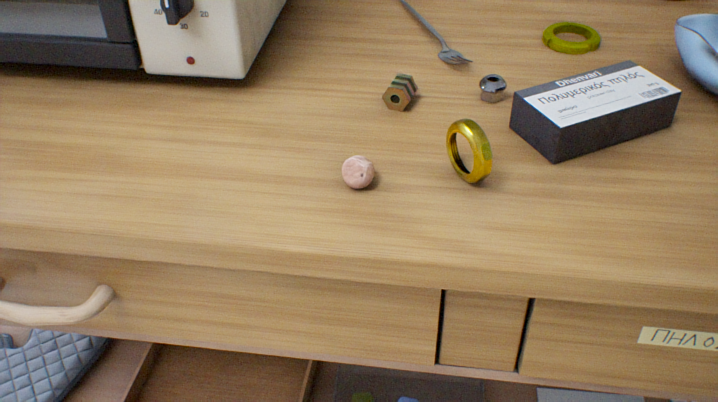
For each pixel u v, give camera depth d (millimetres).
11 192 517
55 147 562
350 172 498
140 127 583
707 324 473
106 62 617
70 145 564
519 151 545
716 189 503
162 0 547
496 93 597
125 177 528
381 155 544
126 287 540
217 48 595
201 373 1025
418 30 717
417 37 704
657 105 542
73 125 587
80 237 488
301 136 567
